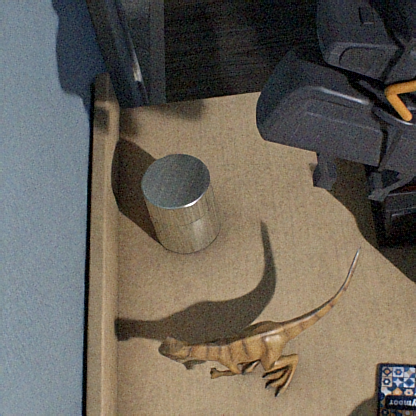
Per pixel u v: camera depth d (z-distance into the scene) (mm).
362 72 741
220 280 1173
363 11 745
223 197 1240
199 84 2576
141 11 2760
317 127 804
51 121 1054
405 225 1141
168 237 1178
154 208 1140
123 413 1093
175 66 2623
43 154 1004
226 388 1094
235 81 2565
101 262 1125
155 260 1201
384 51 727
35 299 912
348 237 1183
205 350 1026
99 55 1375
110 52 1390
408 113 769
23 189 915
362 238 1179
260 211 1221
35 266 925
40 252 949
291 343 1114
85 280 1128
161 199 1136
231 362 1036
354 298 1136
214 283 1172
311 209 1212
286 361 1061
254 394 1085
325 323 1123
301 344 1112
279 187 1237
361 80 784
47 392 912
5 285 825
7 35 916
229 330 1134
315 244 1184
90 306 1094
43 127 1016
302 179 1239
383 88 800
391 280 1142
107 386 1057
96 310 1090
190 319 1149
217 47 2642
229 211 1227
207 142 1293
